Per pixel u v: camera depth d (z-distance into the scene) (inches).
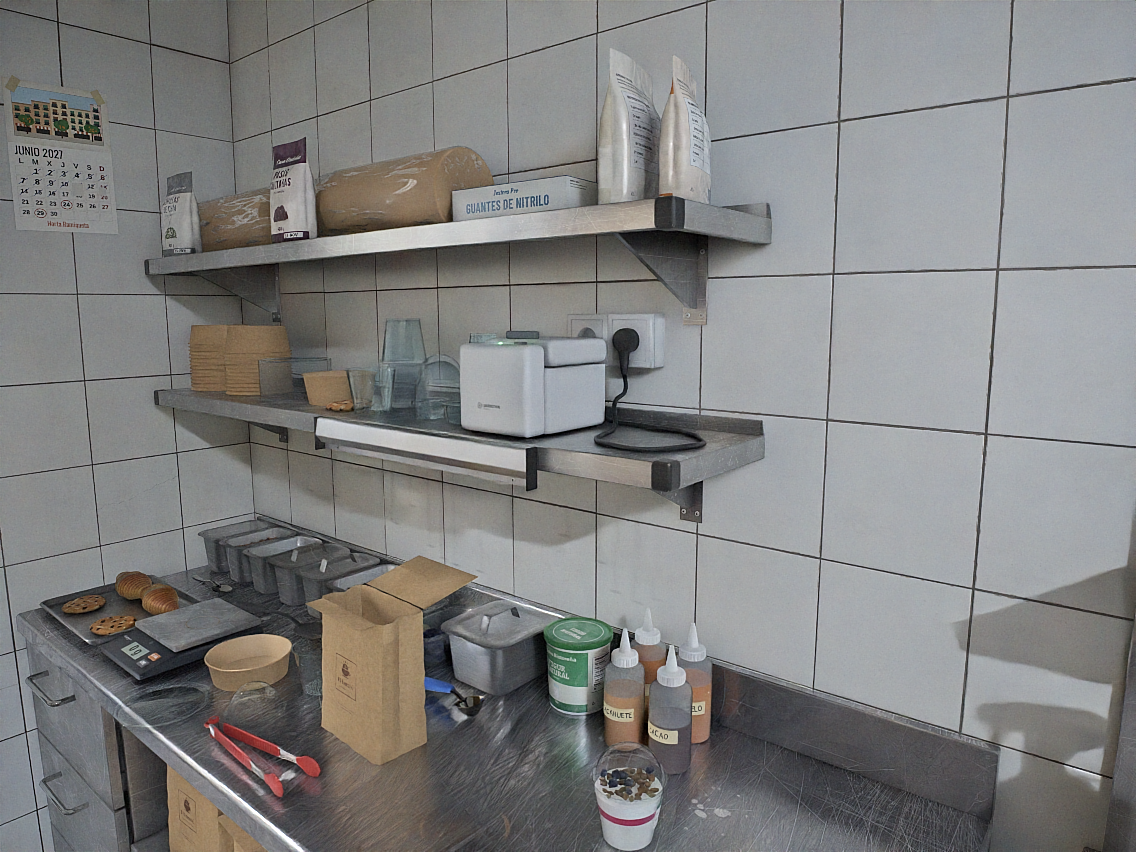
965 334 36.04
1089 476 33.40
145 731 46.41
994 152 34.36
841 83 38.34
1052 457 34.26
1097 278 32.39
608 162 39.45
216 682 51.02
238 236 65.13
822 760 42.40
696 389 45.77
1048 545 34.75
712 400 45.16
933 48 35.43
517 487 56.23
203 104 73.80
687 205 34.31
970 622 37.33
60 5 63.33
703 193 39.15
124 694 50.06
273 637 55.63
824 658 42.42
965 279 35.77
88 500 68.81
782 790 39.95
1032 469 34.84
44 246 64.25
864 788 39.99
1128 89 30.88
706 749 43.90
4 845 65.24
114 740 53.84
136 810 55.31
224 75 75.14
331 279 68.22
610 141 39.33
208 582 71.54
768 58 40.59
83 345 67.39
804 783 40.53
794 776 41.17
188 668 53.95
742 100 41.82
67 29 63.94
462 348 43.58
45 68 62.96
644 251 40.03
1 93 60.68
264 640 55.72
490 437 42.76
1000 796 37.20
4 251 61.97
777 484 43.10
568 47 48.85
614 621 51.79
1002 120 34.00
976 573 36.90
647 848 35.63
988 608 36.69
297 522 76.60
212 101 74.46
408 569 49.26
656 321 45.91
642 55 45.48
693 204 34.72
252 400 61.64
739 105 41.96
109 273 68.56
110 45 66.74
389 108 60.64
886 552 39.59
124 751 54.37
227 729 44.75
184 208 65.37
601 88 47.60
